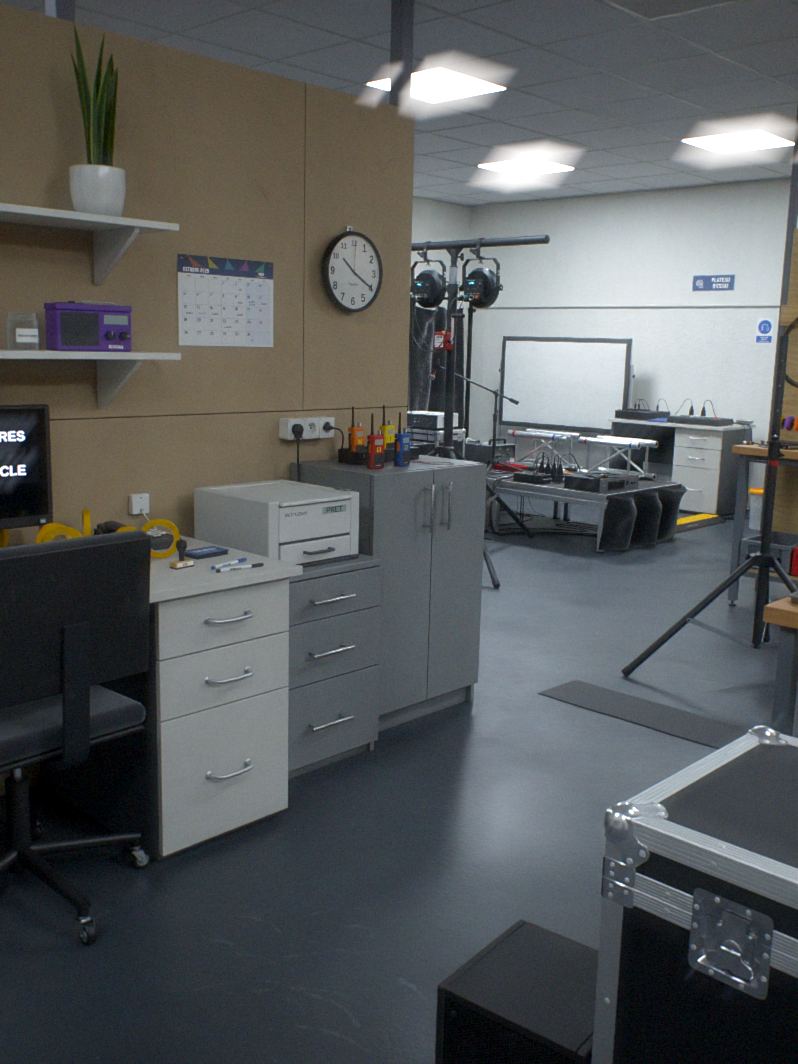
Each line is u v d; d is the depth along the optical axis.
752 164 7.843
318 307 3.666
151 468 3.264
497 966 1.606
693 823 1.294
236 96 3.295
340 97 3.602
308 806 3.042
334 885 2.605
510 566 6.413
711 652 4.701
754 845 1.241
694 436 8.523
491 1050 1.512
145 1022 2.067
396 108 3.800
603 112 6.251
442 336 6.358
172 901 2.512
